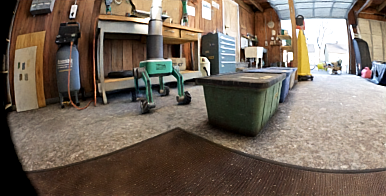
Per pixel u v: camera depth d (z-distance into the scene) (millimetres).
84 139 402
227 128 685
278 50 5108
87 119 622
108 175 260
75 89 820
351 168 247
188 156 458
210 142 566
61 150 234
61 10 663
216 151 498
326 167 309
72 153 266
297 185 272
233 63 3208
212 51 2796
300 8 3829
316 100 1094
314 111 842
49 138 235
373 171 164
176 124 754
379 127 376
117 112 851
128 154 407
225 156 464
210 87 701
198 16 2815
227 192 288
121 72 1236
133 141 516
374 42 2660
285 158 420
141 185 271
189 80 2734
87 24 1072
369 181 141
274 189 279
